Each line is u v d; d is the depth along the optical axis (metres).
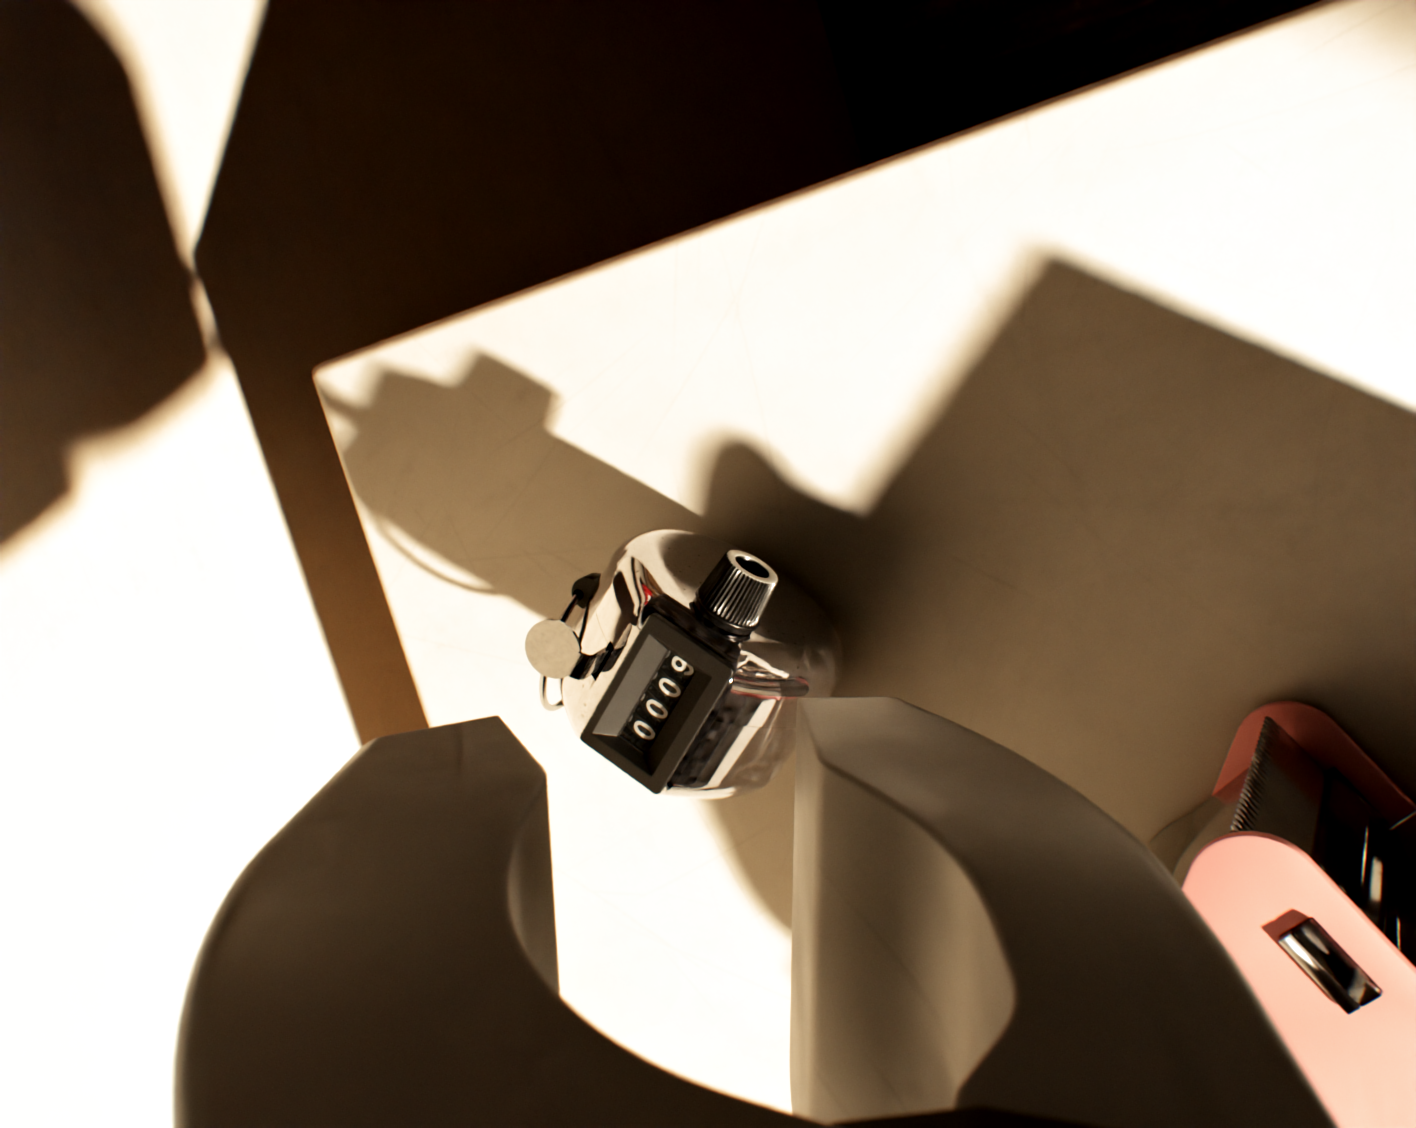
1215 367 0.227
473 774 0.132
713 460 0.263
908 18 1.109
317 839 0.118
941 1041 0.117
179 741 0.302
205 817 0.304
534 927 0.124
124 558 0.300
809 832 0.144
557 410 0.273
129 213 0.325
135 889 0.282
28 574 0.276
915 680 0.258
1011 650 0.250
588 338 0.267
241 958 0.098
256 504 0.342
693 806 0.282
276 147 0.383
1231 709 0.238
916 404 0.247
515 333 0.273
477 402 0.280
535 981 0.094
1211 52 0.217
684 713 0.221
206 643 0.316
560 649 0.221
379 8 0.451
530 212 0.517
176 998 0.285
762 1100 0.291
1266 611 0.232
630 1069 0.086
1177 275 0.226
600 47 0.618
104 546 0.295
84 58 0.324
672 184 0.661
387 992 0.093
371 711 0.364
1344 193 0.215
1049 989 0.093
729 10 0.816
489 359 0.276
